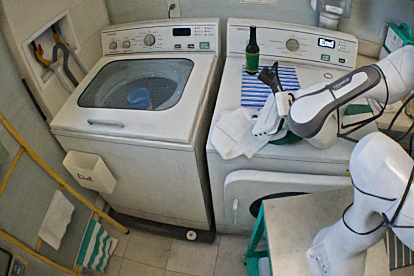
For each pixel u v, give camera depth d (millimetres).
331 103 459
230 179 838
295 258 542
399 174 265
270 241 584
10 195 760
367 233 344
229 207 1006
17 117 812
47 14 786
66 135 902
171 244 1437
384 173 283
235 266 1313
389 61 407
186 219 1358
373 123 807
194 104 884
